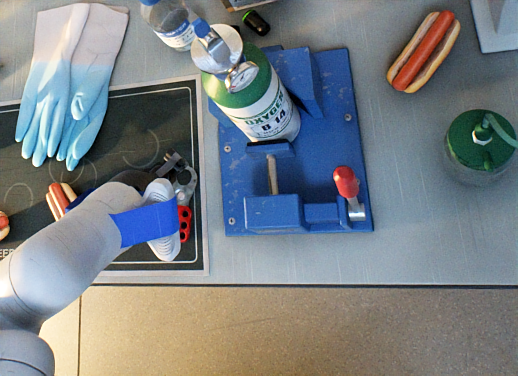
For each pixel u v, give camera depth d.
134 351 1.770
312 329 1.591
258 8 0.988
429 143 0.813
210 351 1.680
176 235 0.676
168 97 1.003
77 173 1.028
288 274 0.833
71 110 1.055
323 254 0.823
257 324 1.652
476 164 0.669
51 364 0.502
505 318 1.426
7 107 1.141
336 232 0.818
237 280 0.859
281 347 1.608
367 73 0.879
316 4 0.947
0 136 1.125
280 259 0.844
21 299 0.541
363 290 1.571
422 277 0.765
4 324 0.552
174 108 0.992
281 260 0.843
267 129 0.788
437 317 1.483
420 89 0.841
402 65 0.837
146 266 0.922
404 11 0.886
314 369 1.558
